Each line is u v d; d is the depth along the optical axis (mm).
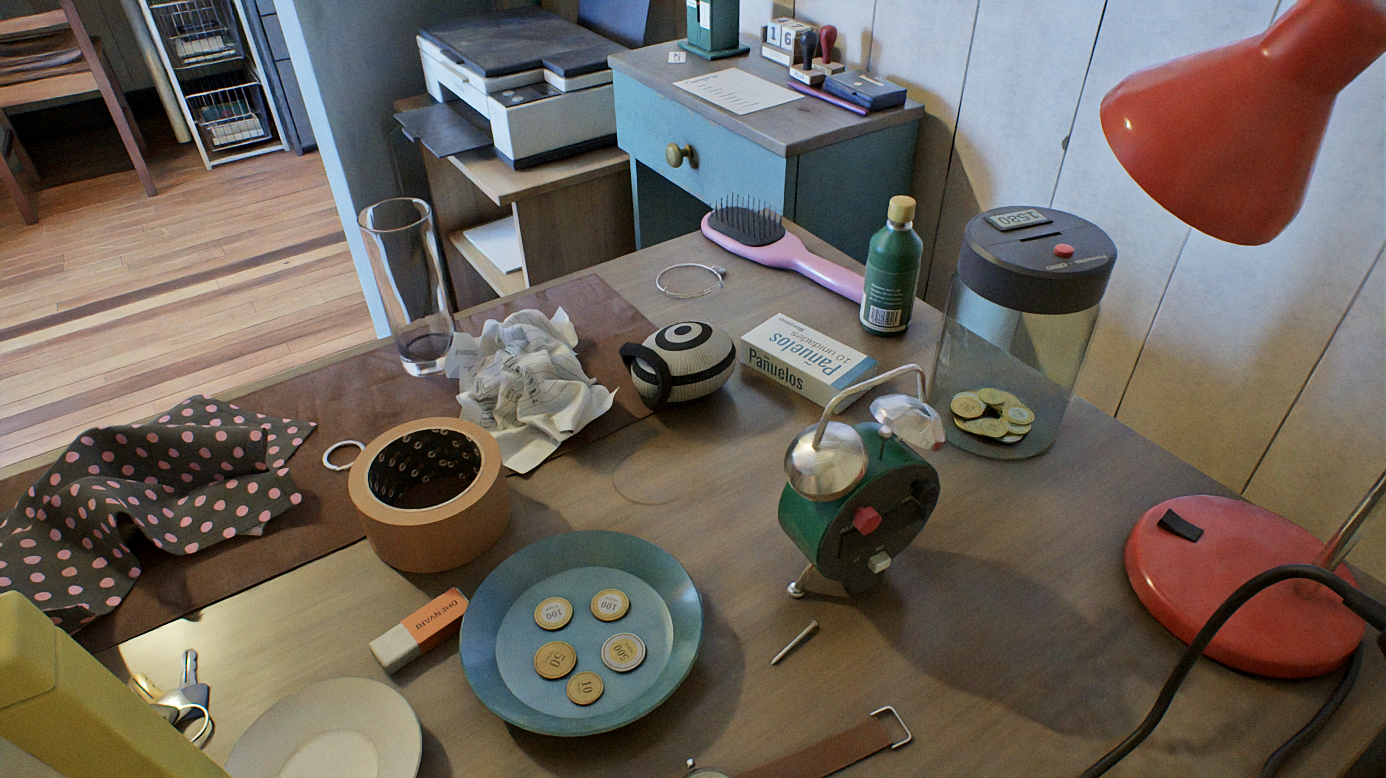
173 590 532
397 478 583
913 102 1028
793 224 908
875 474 456
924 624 504
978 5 935
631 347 638
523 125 1276
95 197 2723
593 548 537
